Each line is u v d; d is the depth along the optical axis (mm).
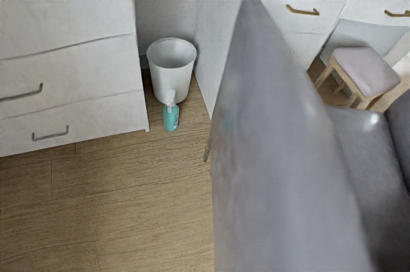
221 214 426
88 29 473
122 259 709
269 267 186
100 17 458
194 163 953
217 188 488
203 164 957
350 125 541
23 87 529
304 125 212
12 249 650
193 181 912
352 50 854
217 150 516
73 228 731
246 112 307
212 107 1017
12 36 406
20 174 791
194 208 855
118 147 940
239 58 361
